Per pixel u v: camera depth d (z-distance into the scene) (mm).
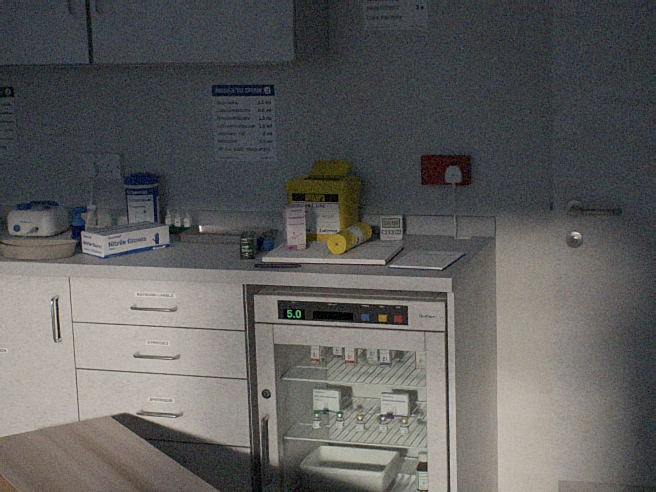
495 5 4026
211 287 3848
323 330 3752
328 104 4243
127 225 4150
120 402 4011
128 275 3894
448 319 3650
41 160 4593
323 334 3754
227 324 3855
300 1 3938
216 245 4150
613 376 3945
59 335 4032
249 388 3889
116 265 3905
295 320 3776
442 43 4096
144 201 4338
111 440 3659
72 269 3947
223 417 3915
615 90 3789
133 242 4062
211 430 3935
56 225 4384
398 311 3676
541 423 4227
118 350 3980
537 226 4113
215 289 3846
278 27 3907
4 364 4110
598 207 3864
